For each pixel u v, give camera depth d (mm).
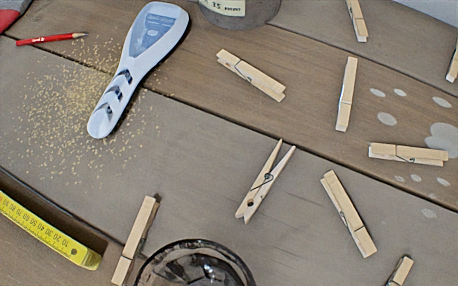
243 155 363
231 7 400
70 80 419
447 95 378
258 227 331
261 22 430
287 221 332
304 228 328
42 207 350
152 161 366
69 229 339
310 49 415
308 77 398
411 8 441
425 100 377
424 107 373
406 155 336
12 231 340
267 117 379
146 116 389
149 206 330
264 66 408
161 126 383
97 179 361
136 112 392
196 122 382
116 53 431
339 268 309
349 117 374
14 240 335
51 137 385
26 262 325
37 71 430
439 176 337
